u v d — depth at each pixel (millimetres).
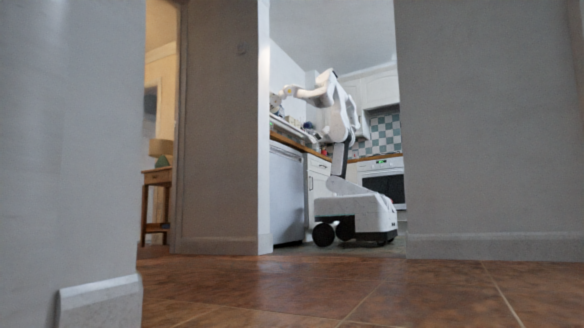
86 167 427
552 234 1041
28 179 361
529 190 1091
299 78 3572
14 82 359
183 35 2038
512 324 466
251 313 574
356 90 3375
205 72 1925
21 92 363
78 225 413
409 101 1320
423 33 1323
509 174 1124
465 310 541
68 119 413
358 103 3345
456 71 1245
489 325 464
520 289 673
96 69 451
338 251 1636
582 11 1006
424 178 1259
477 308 549
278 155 2037
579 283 713
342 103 2174
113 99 469
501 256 1096
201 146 1873
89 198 427
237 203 1696
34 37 379
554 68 1097
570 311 519
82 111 429
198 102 1926
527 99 1123
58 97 397
